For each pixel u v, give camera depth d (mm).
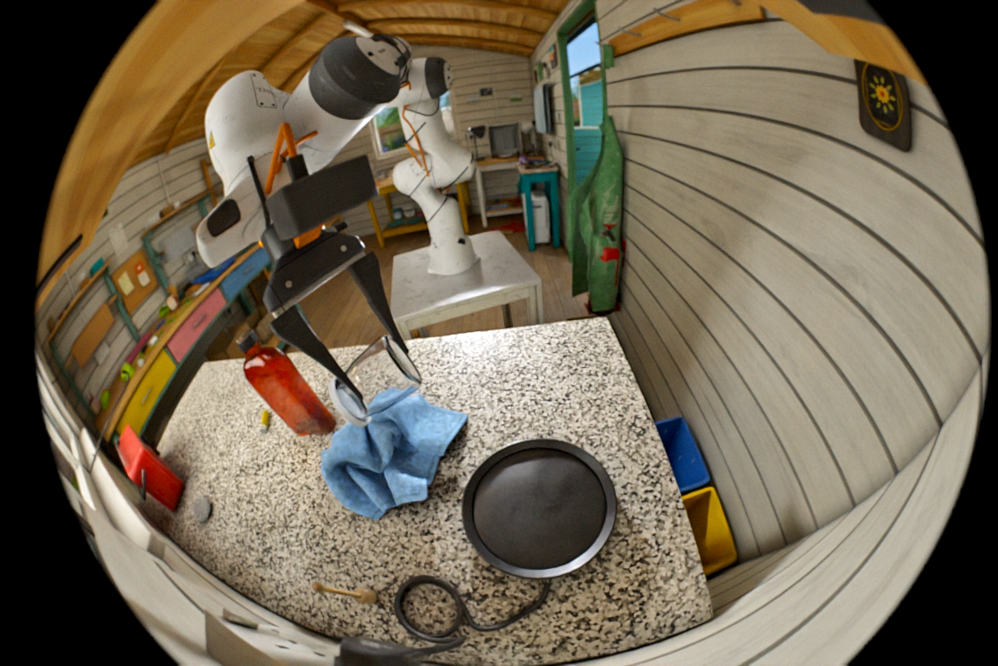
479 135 3036
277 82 1543
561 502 301
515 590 234
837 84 138
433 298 858
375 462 339
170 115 621
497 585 240
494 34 1970
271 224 186
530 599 223
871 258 205
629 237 1270
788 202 378
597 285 1399
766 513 440
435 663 161
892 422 151
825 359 333
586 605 210
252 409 454
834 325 309
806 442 363
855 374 255
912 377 121
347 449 315
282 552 242
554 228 2748
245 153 150
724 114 473
